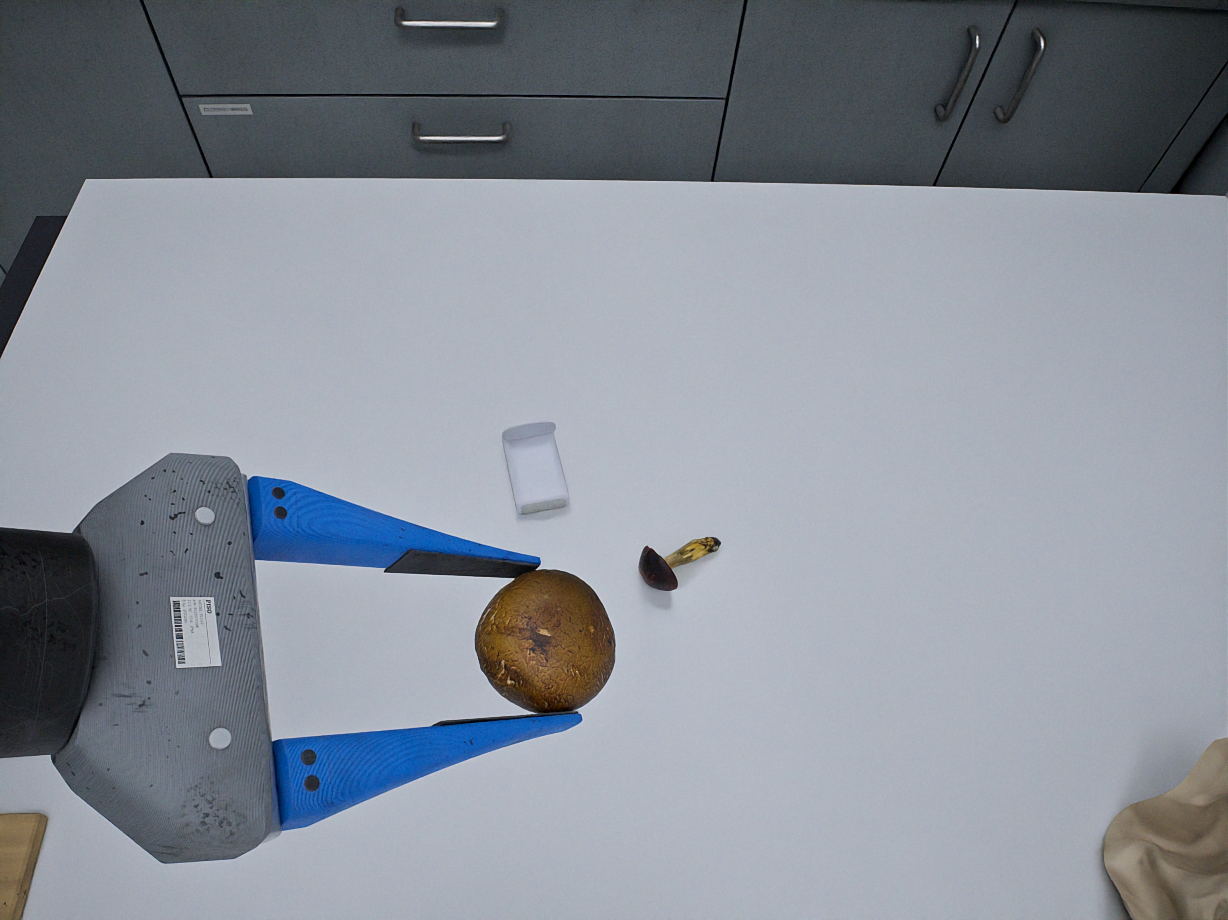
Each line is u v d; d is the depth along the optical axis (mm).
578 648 314
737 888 460
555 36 1063
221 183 768
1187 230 815
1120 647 555
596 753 497
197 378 638
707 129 1195
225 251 718
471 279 715
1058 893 466
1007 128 1224
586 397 649
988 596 571
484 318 690
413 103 1128
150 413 617
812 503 606
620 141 1202
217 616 228
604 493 601
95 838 453
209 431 611
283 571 552
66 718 191
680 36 1074
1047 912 460
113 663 203
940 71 1139
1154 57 1136
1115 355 710
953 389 676
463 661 524
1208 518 619
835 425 648
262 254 718
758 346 690
